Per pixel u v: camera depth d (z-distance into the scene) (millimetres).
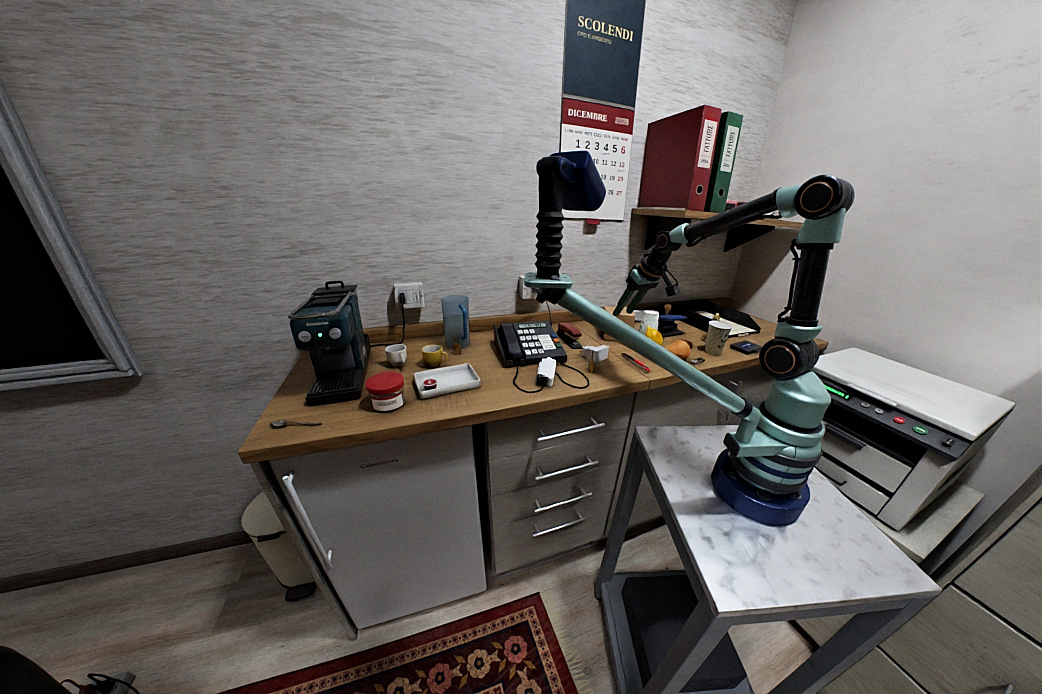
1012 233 750
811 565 460
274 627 979
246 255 874
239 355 973
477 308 1212
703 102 1175
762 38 1143
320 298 798
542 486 956
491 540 1030
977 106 769
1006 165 740
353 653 931
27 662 154
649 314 1125
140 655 858
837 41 1039
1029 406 755
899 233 983
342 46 758
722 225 572
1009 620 491
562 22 906
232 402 1020
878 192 1019
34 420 816
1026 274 737
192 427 1001
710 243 1484
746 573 455
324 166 858
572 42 937
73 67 591
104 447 918
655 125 1095
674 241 665
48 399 811
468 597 1129
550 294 401
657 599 916
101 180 685
